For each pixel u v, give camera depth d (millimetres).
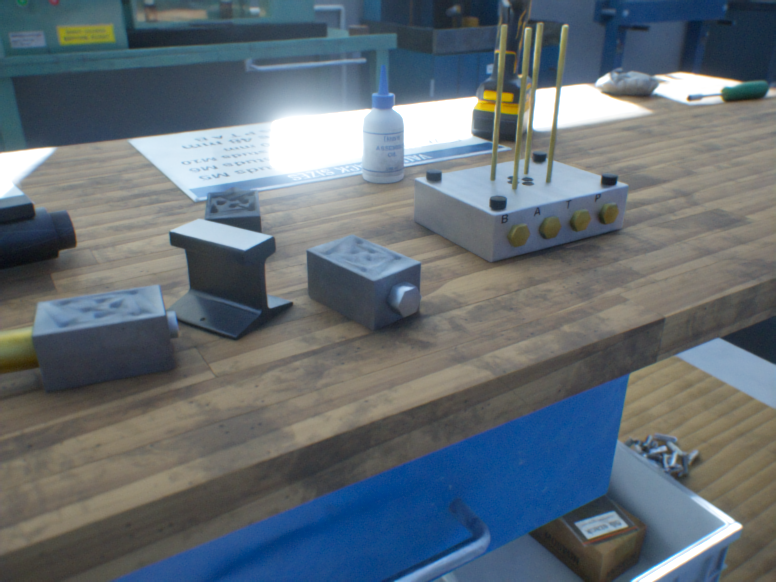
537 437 530
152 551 346
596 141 976
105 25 1997
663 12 3243
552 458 552
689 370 1610
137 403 406
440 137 987
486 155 908
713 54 3850
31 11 1892
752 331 832
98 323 412
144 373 433
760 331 823
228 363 446
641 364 511
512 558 1102
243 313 491
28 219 562
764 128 1050
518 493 546
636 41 3806
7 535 314
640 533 1056
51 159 889
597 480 600
